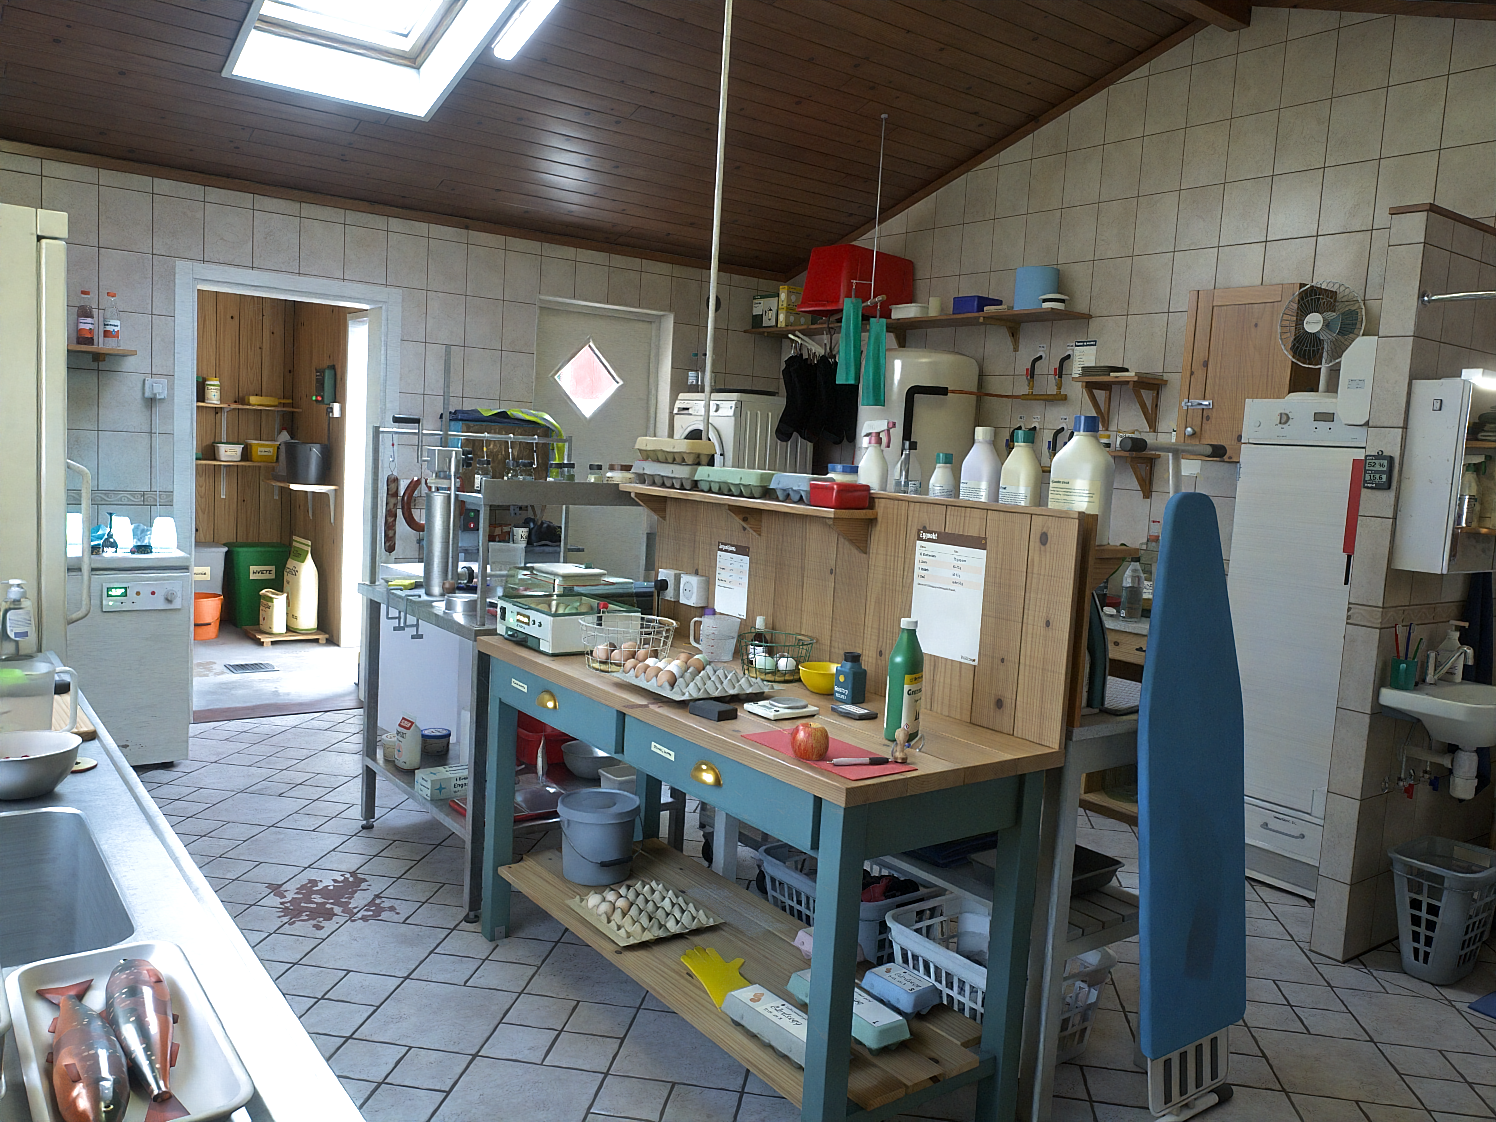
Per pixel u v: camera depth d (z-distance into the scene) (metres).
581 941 3.283
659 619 2.984
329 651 7.174
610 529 6.746
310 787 4.512
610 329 6.594
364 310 6.891
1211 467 4.831
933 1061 2.326
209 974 1.112
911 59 4.885
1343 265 4.384
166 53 4.239
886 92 5.124
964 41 4.800
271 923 3.283
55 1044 0.938
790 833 2.126
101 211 4.884
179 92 4.485
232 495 7.952
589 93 4.842
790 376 6.164
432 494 3.682
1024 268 5.308
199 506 7.834
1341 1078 2.777
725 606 3.243
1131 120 5.117
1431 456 3.236
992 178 5.760
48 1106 0.865
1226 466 4.777
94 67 4.269
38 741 1.657
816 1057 2.103
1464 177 4.046
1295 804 3.931
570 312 6.432
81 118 4.577
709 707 2.419
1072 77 5.191
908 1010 2.450
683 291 6.659
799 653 2.986
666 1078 2.606
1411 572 3.413
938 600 2.587
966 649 2.522
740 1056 2.315
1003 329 5.716
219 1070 0.934
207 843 3.863
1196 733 2.505
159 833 1.467
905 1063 2.312
